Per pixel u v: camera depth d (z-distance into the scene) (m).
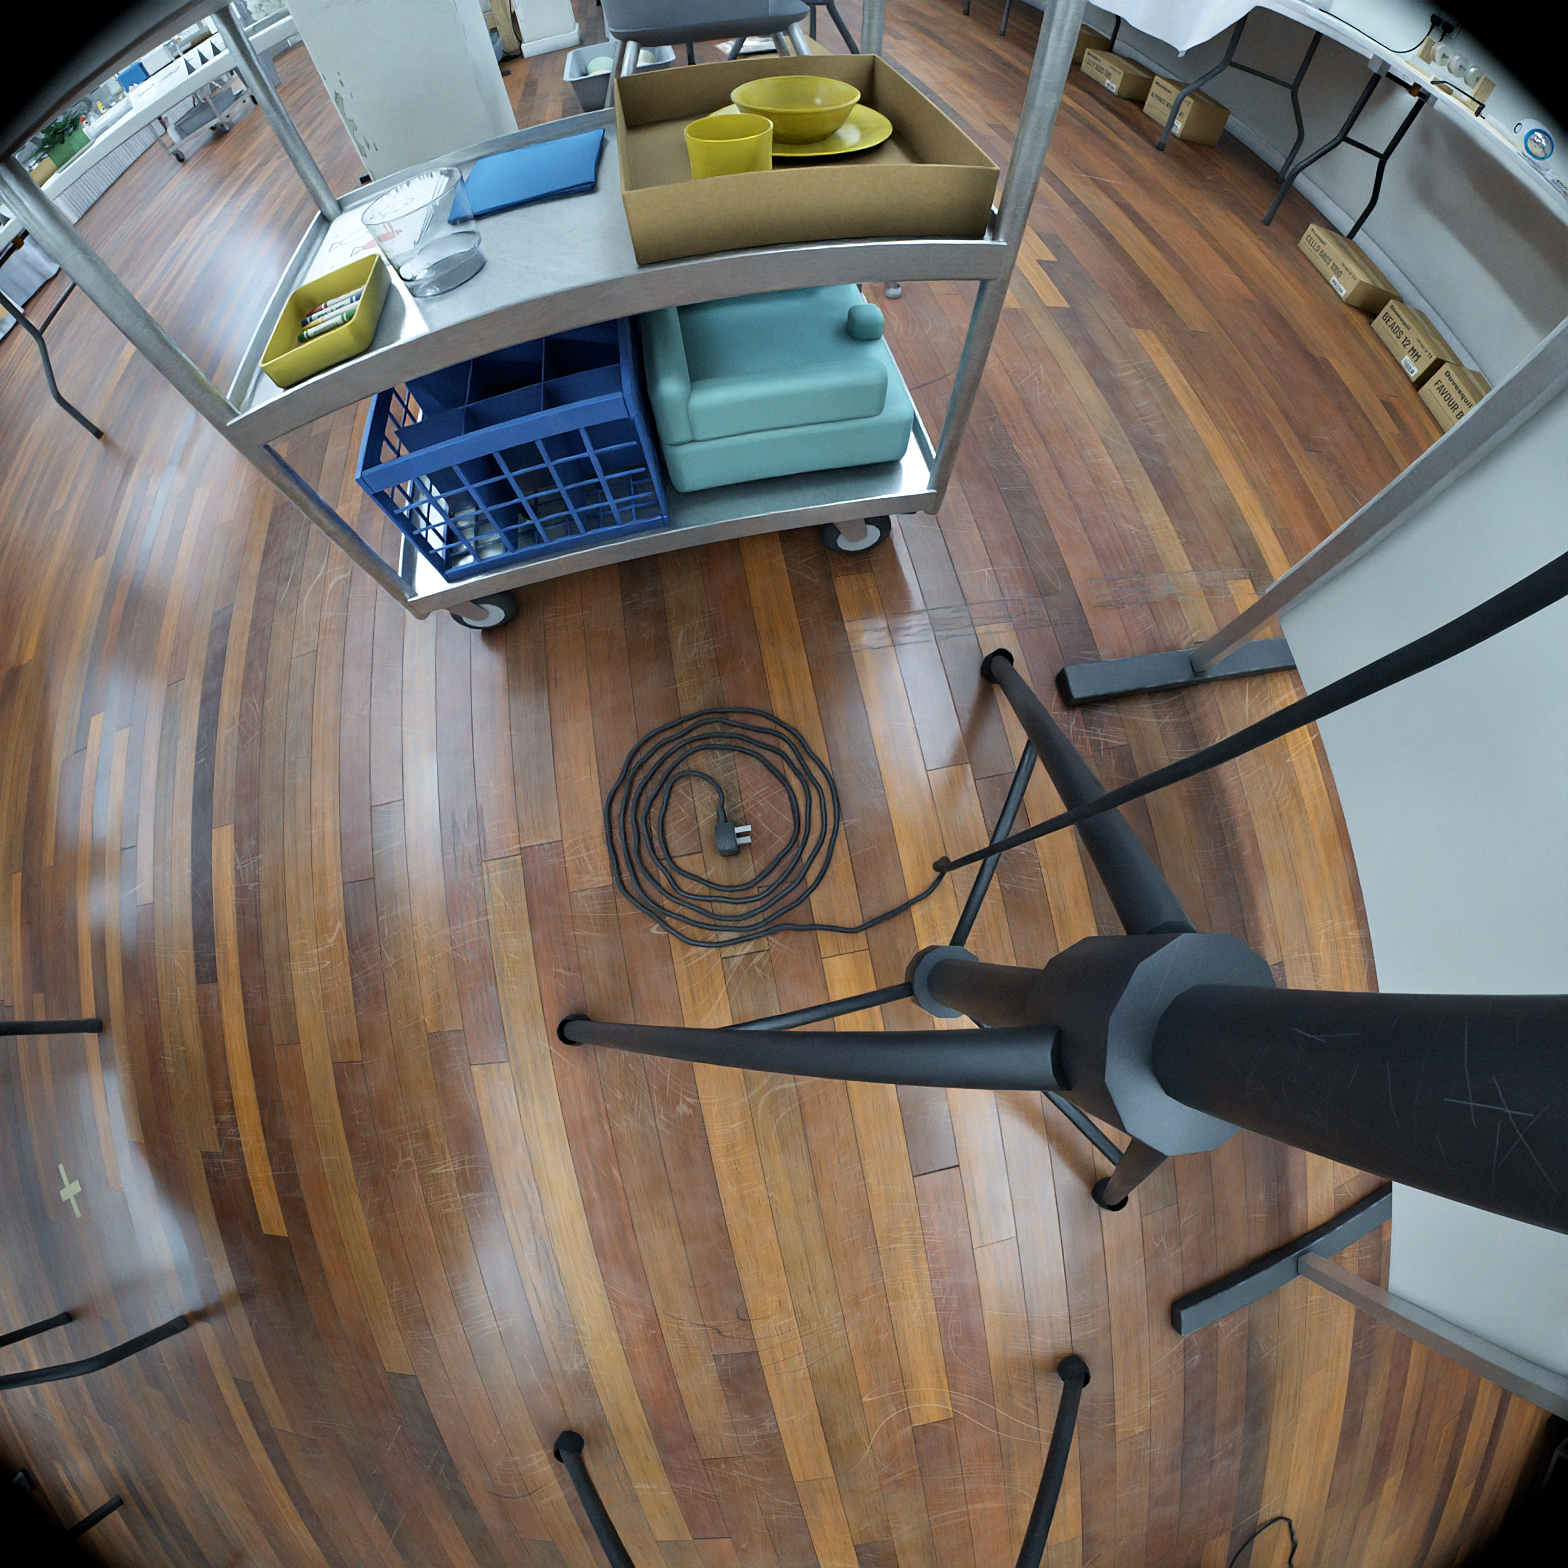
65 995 0.758
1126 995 0.185
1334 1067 0.102
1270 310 1.062
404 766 0.836
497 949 0.780
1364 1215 0.623
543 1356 0.653
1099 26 1.582
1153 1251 0.668
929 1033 0.274
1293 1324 0.615
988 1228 0.690
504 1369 0.646
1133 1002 0.184
